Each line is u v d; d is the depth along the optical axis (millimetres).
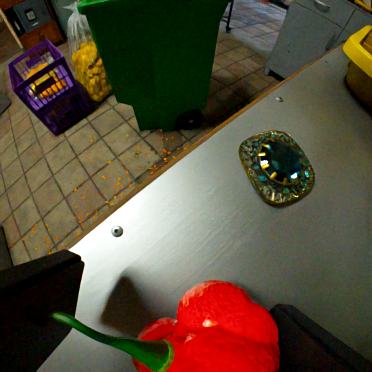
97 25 439
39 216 852
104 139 1057
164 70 676
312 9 694
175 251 70
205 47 589
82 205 892
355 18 540
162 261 68
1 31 2512
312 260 68
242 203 79
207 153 88
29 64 889
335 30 687
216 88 1264
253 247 71
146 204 77
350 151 94
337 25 654
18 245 775
